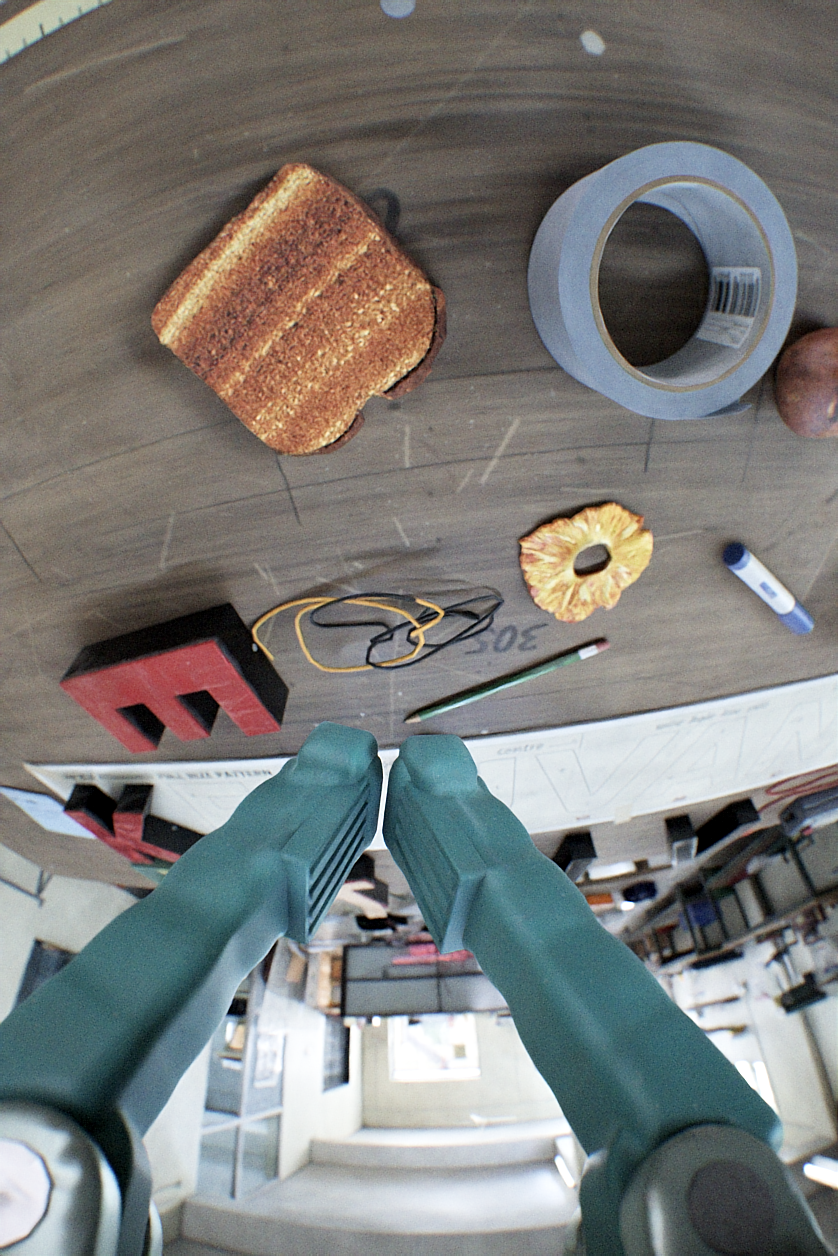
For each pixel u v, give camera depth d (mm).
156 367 179
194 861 61
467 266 159
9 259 130
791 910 2181
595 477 228
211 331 161
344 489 230
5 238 123
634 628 305
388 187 136
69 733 376
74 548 242
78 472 209
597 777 439
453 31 92
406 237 151
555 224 128
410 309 161
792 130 100
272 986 4235
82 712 353
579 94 107
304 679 328
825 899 1927
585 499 237
